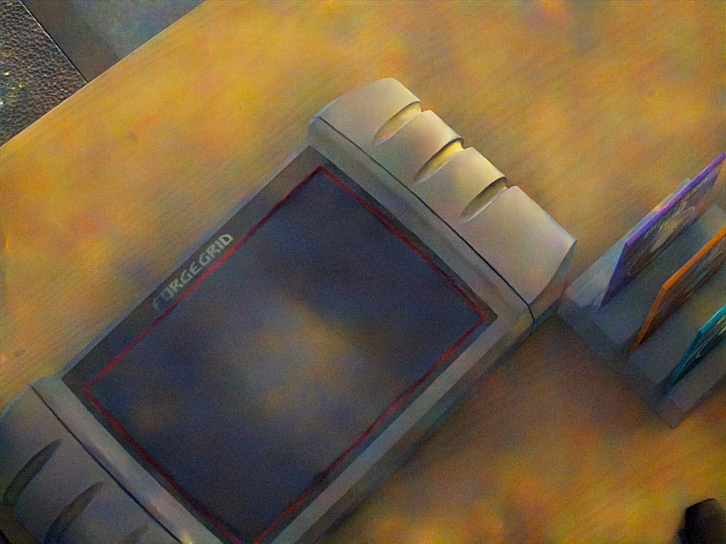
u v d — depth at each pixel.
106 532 0.697
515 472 0.744
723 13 0.811
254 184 0.784
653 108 0.796
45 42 1.847
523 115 0.794
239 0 0.811
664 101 0.797
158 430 0.712
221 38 0.805
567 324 0.764
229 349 0.722
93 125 0.792
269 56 0.803
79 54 1.843
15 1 1.862
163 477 0.706
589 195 0.782
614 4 0.812
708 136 0.791
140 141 0.790
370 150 0.747
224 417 0.714
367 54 0.803
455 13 0.810
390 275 0.732
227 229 0.738
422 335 0.724
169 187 0.783
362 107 0.753
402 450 0.716
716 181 0.785
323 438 0.711
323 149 0.749
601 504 0.740
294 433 0.712
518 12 0.810
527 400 0.754
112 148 0.789
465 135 0.791
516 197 0.745
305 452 0.709
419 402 0.716
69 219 0.778
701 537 0.719
